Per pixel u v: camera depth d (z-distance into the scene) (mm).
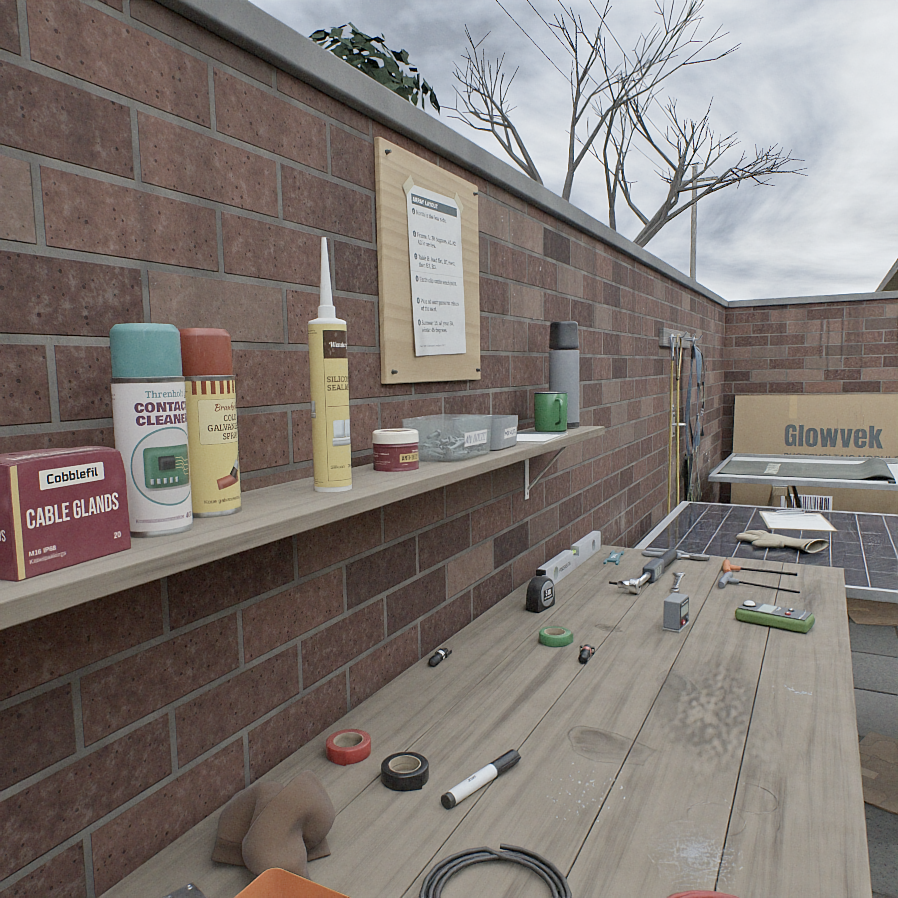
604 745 994
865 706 2977
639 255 2795
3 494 543
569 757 965
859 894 710
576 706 1109
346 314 1138
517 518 1809
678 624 1404
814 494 5014
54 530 575
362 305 1177
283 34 960
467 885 731
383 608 1263
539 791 889
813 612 1507
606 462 2541
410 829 821
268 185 972
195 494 775
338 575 1141
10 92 666
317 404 921
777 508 3053
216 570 910
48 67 697
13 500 544
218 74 888
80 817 753
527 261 1814
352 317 1153
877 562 2207
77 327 731
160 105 813
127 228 780
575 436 1648
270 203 976
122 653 791
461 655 1314
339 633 1148
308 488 962
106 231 757
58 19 705
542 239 1904
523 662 1278
